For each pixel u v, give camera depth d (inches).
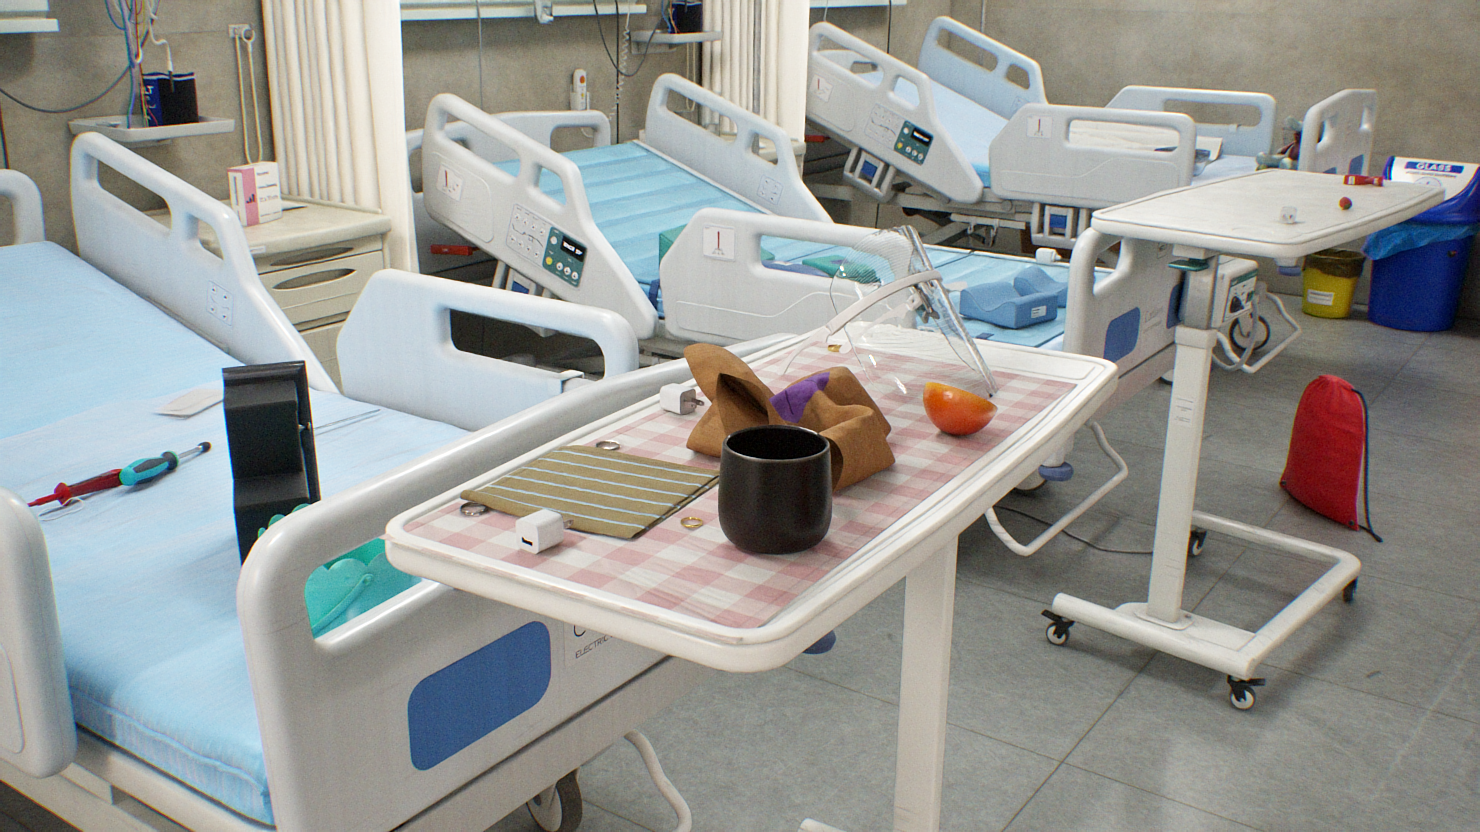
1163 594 109.09
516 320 88.59
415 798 55.37
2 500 54.69
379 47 132.04
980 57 237.99
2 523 54.11
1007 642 115.18
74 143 112.92
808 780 95.30
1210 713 104.51
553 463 52.26
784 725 102.18
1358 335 214.20
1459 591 125.67
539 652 60.05
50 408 92.05
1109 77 249.29
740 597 41.73
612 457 52.97
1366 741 100.94
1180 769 97.13
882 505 49.00
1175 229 97.71
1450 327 217.87
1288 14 229.37
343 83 135.56
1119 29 246.09
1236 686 104.42
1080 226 181.96
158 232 109.70
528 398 89.53
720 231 125.02
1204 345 101.88
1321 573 129.11
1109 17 246.58
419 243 155.01
